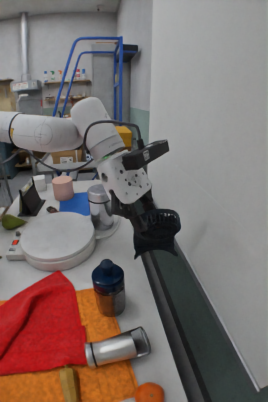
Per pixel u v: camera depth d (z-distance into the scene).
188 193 0.648
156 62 0.821
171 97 0.705
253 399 0.374
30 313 0.392
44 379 0.268
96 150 0.394
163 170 0.884
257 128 0.319
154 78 0.879
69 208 0.846
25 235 0.587
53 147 0.369
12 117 0.413
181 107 0.632
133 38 1.605
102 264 0.362
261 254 0.330
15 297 0.425
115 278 0.371
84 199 0.923
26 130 0.358
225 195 0.444
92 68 1.781
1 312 0.379
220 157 0.451
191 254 0.648
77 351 0.319
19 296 0.430
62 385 0.248
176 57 0.610
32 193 0.831
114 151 0.418
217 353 0.600
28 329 0.355
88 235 0.607
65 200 0.907
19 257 0.544
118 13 2.466
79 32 2.659
